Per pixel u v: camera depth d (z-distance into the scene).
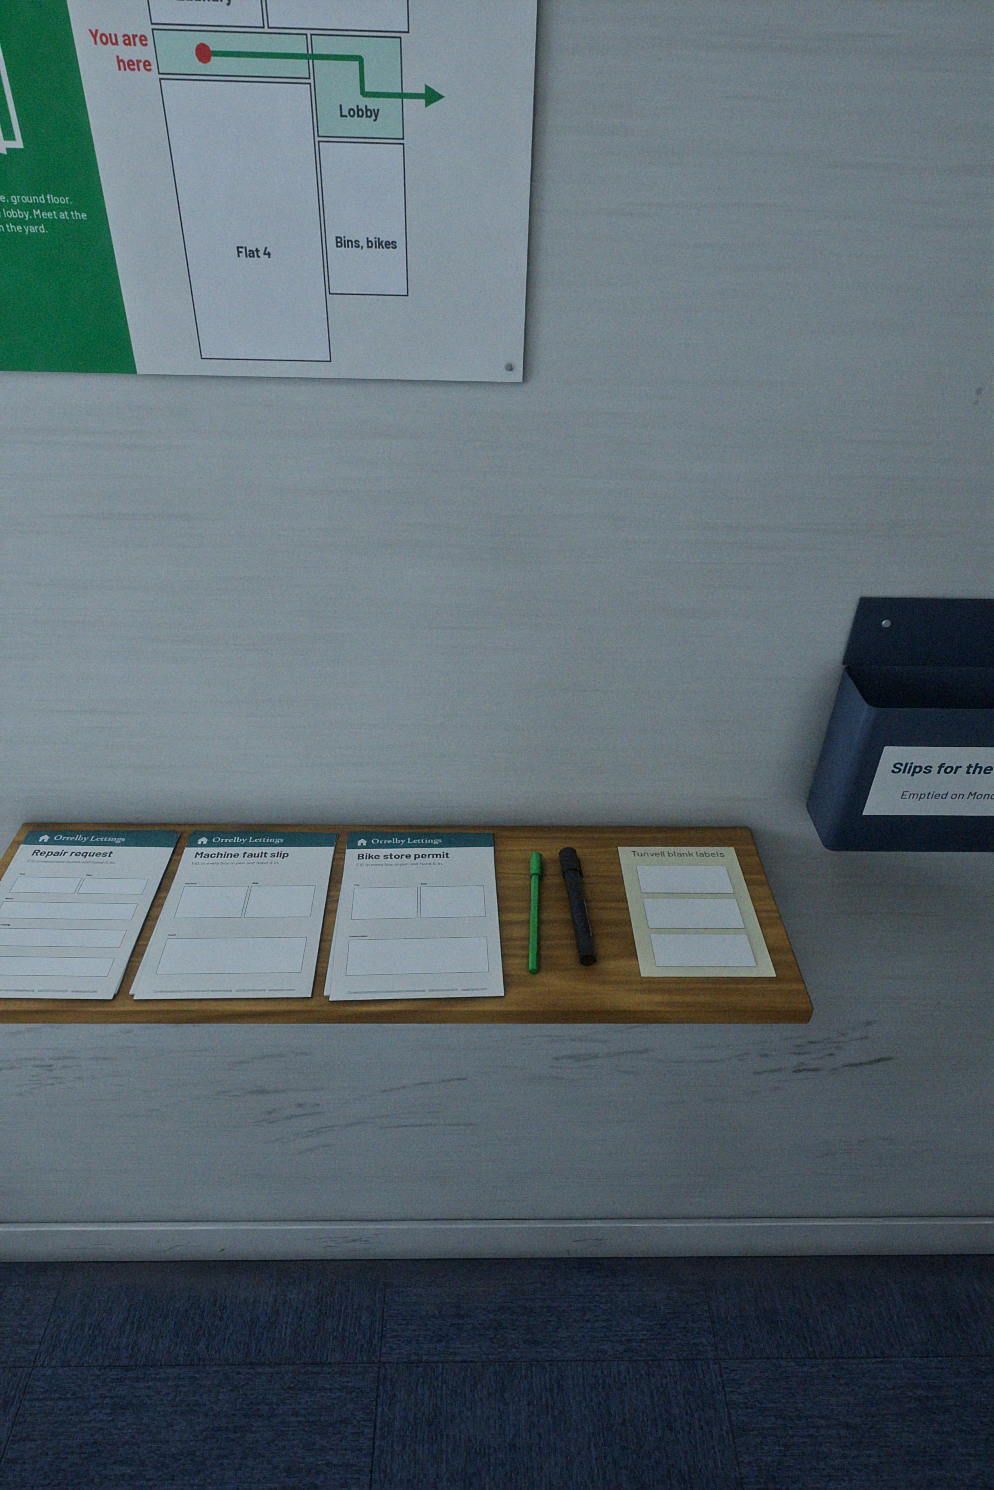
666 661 0.882
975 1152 1.380
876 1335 1.432
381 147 0.638
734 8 0.601
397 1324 1.427
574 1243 1.487
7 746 0.923
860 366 0.731
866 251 0.684
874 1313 1.458
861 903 1.074
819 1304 1.466
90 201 0.653
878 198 0.665
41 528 0.794
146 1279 1.470
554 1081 1.259
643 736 0.932
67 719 0.906
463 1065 1.234
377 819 0.987
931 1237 1.499
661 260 0.685
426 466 0.770
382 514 0.793
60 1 0.590
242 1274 1.480
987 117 0.638
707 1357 1.402
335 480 0.775
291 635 0.858
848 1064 1.250
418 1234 1.461
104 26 0.597
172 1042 1.194
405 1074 1.243
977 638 0.871
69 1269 1.479
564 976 0.830
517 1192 1.418
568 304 0.701
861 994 1.167
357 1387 1.358
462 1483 1.269
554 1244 1.487
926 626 0.863
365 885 0.910
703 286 0.695
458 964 0.833
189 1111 1.281
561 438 0.759
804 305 0.704
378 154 0.640
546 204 0.663
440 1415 1.333
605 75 0.620
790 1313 1.454
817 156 0.649
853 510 0.799
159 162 0.640
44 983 0.804
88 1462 1.278
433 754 0.939
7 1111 1.273
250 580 0.825
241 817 0.982
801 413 0.751
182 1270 1.482
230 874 0.917
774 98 0.629
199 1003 0.796
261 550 0.809
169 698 0.895
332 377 0.724
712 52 0.614
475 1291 1.469
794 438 0.762
